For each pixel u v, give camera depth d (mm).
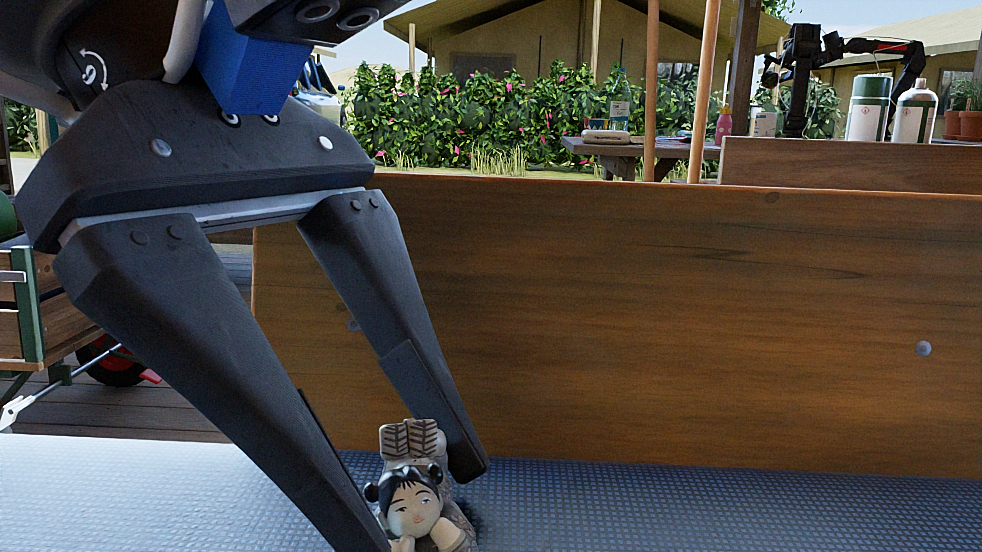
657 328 349
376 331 253
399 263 263
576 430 351
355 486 196
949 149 1286
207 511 235
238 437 191
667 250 347
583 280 348
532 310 350
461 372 352
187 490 246
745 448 350
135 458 265
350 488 194
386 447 231
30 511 232
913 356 347
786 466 350
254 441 190
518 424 352
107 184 180
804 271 346
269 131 238
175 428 1974
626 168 2841
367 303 252
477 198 348
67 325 1634
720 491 257
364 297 252
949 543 232
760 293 347
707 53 1279
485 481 258
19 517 229
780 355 348
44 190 181
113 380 2200
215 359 183
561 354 350
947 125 3586
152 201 198
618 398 350
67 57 220
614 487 257
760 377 349
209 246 201
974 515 248
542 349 350
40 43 219
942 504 254
